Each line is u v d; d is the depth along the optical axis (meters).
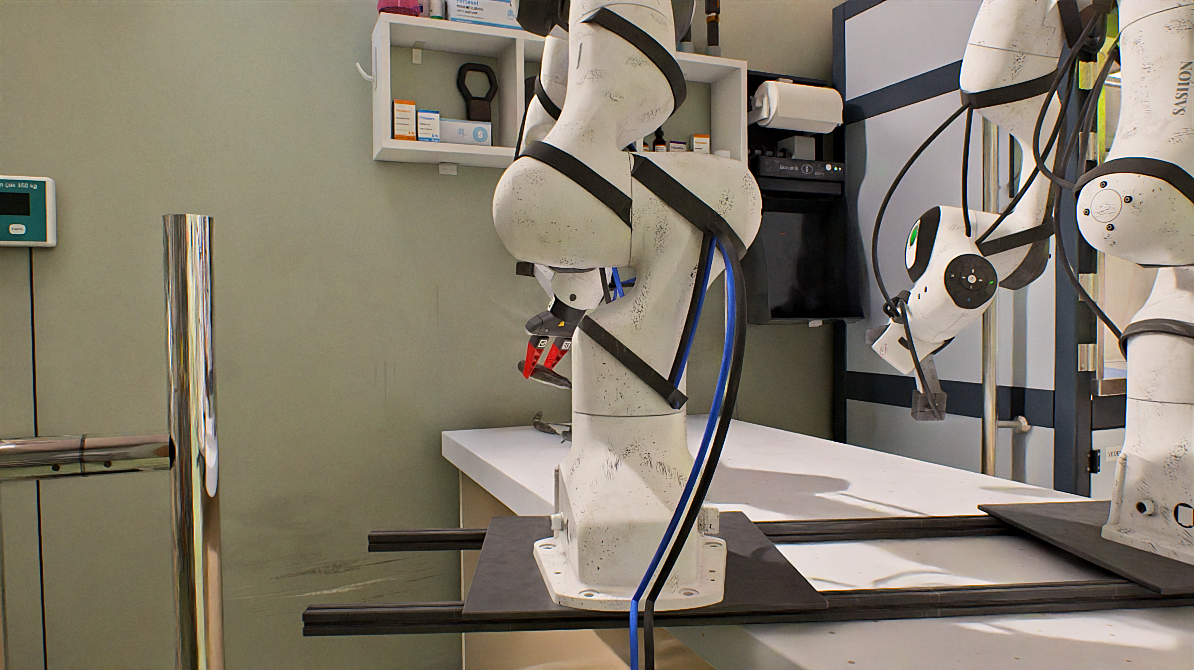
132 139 1.555
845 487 1.159
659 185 0.708
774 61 2.143
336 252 1.712
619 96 0.740
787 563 0.731
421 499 1.795
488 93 1.807
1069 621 0.650
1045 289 1.577
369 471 1.749
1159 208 0.716
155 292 1.577
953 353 1.795
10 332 1.482
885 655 0.593
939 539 0.891
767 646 0.618
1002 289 1.670
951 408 1.799
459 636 1.836
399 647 1.783
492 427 1.857
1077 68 1.501
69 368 1.521
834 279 2.117
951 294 1.010
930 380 1.152
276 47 1.655
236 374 1.639
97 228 1.535
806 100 1.969
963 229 1.056
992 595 0.665
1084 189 0.782
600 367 0.720
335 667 1.729
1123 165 0.743
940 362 1.830
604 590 0.639
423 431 1.794
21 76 1.479
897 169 1.942
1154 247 0.737
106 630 1.554
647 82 0.749
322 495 1.711
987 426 1.622
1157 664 0.567
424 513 1.799
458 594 1.834
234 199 1.630
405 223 1.768
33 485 1.501
